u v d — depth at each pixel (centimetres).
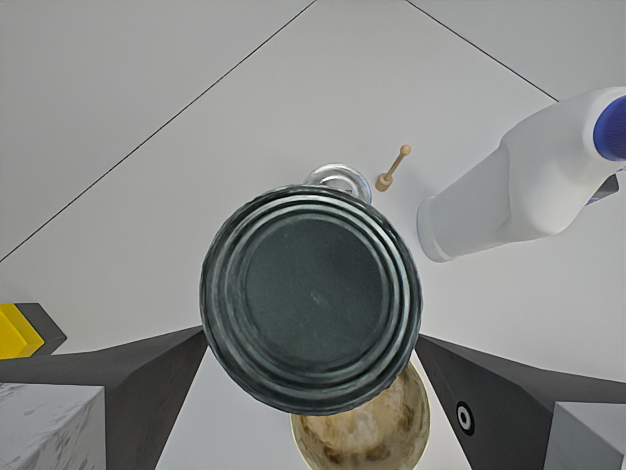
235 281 9.7
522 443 5.8
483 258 38.4
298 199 11.6
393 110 44.1
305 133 42.9
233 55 43.9
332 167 29.3
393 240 11.8
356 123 43.4
